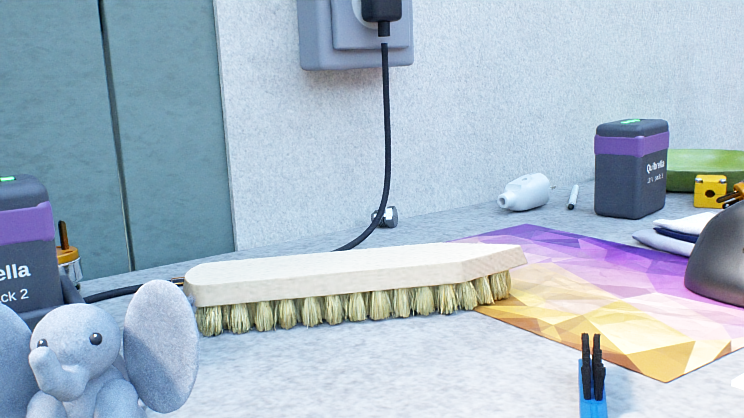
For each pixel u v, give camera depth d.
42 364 0.234
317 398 0.364
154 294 0.263
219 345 0.439
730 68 1.101
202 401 0.366
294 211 0.700
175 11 0.612
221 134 0.653
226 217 0.667
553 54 0.874
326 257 0.498
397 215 0.736
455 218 0.758
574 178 0.931
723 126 1.114
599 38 0.918
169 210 0.635
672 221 0.606
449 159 0.804
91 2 0.577
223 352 0.428
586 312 0.464
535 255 0.601
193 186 0.645
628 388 0.359
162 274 0.598
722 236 0.476
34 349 0.237
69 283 0.415
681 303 0.473
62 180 0.584
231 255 0.649
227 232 0.670
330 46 0.650
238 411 0.354
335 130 0.713
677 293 0.492
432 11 0.760
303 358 0.414
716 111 1.096
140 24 0.597
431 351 0.416
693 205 0.769
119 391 0.262
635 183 0.703
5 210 0.360
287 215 0.696
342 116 0.715
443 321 0.462
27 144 0.566
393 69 0.742
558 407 0.343
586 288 0.511
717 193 0.745
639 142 0.692
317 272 0.463
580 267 0.562
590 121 0.932
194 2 0.620
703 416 0.329
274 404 0.359
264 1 0.650
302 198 0.703
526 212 0.772
